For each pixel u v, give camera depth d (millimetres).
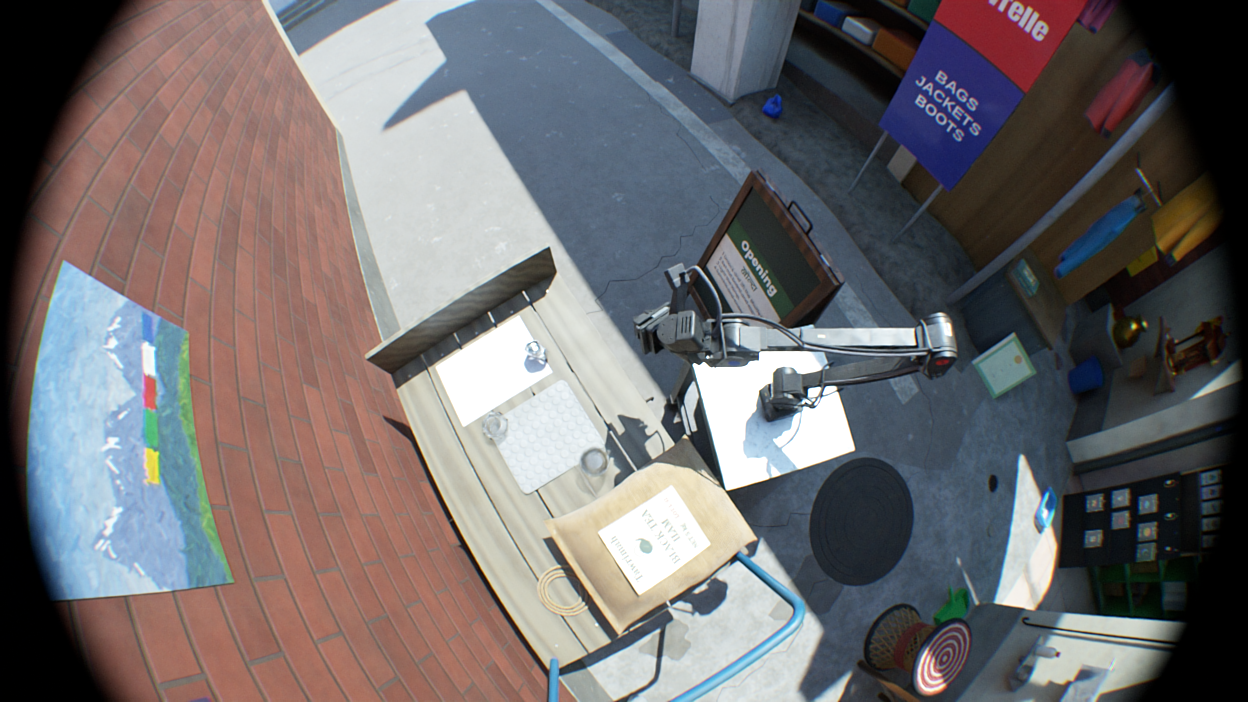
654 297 1799
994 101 827
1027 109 933
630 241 1891
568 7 2597
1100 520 982
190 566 223
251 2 702
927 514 1430
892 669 1177
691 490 803
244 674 202
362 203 1943
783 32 1742
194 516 272
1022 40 522
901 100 1253
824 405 1028
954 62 876
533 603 870
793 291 1122
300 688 270
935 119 1157
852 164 2019
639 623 853
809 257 1011
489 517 944
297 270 914
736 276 1356
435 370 1078
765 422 1016
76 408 115
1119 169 571
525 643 1015
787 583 1373
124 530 141
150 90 230
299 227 1019
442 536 1021
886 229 1890
